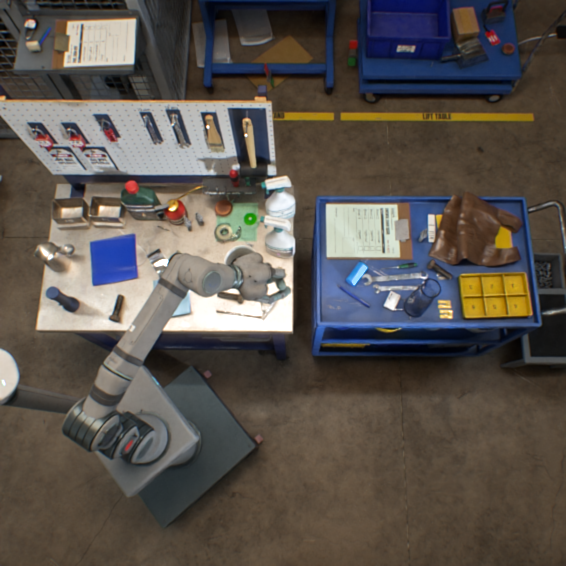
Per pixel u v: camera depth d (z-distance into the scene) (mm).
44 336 2819
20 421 2697
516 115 3187
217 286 1254
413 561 2514
